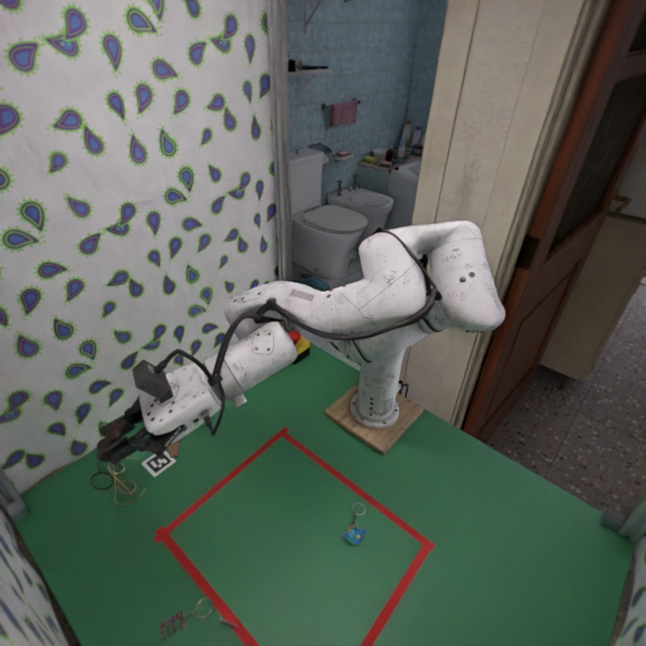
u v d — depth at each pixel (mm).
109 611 726
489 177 970
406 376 1436
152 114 790
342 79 3043
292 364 1239
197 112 849
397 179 3402
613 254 1750
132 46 722
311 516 863
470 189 1011
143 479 925
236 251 1081
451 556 807
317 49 2763
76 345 858
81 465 952
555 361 2115
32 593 639
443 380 1316
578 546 831
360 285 614
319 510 874
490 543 829
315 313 637
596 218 1492
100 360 916
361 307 600
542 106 836
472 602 746
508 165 921
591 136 975
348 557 800
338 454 986
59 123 684
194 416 603
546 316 1647
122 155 774
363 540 826
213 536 827
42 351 805
